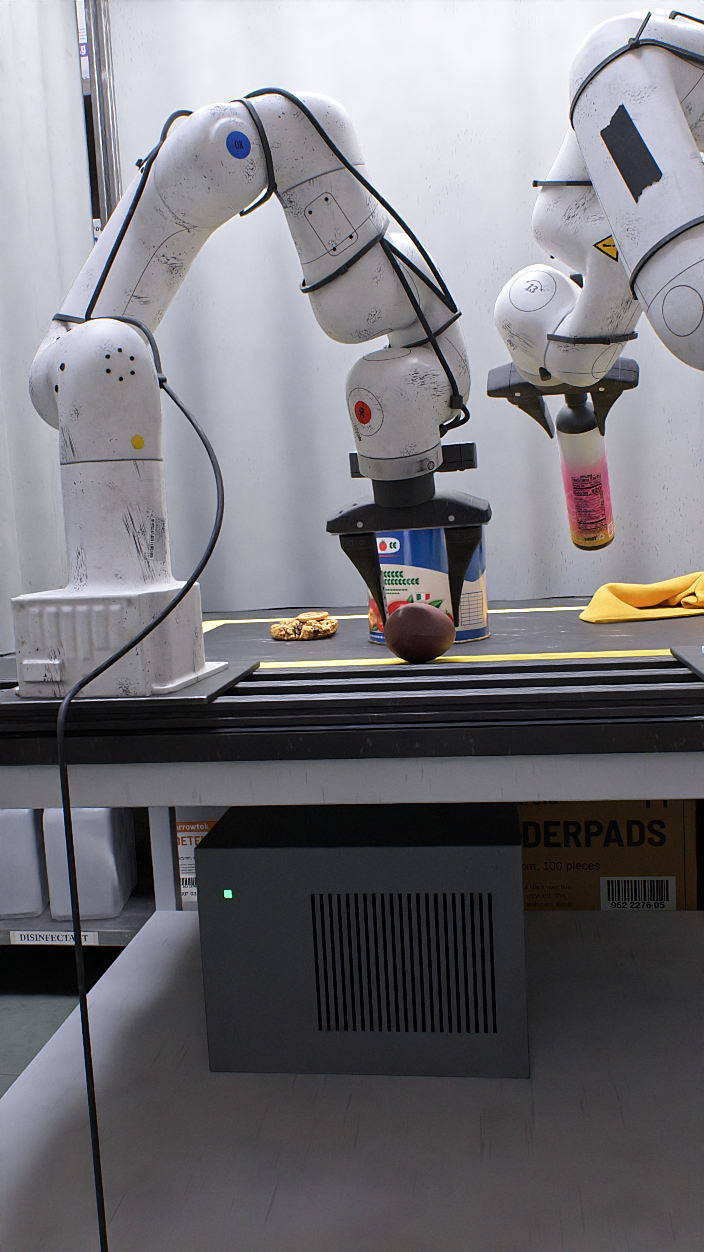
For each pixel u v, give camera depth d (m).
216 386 1.707
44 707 0.768
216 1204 1.001
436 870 1.175
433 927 1.184
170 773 0.774
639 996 1.374
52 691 0.781
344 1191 1.010
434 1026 1.197
